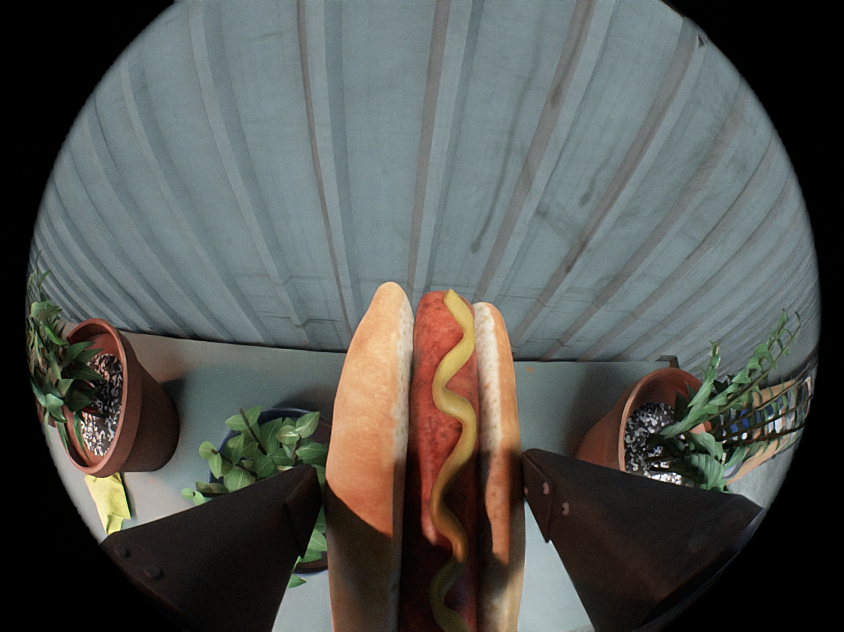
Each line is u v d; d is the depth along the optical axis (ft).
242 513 0.204
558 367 1.570
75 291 1.444
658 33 0.452
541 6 0.492
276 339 2.020
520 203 1.012
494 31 0.570
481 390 0.375
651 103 0.656
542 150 0.827
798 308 1.492
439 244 1.245
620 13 0.446
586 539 0.177
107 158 0.722
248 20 0.496
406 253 1.294
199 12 0.395
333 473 0.305
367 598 0.215
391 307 0.390
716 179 0.776
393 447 0.302
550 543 1.179
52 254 1.097
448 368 0.343
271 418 1.036
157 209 1.011
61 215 0.839
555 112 0.720
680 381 1.089
